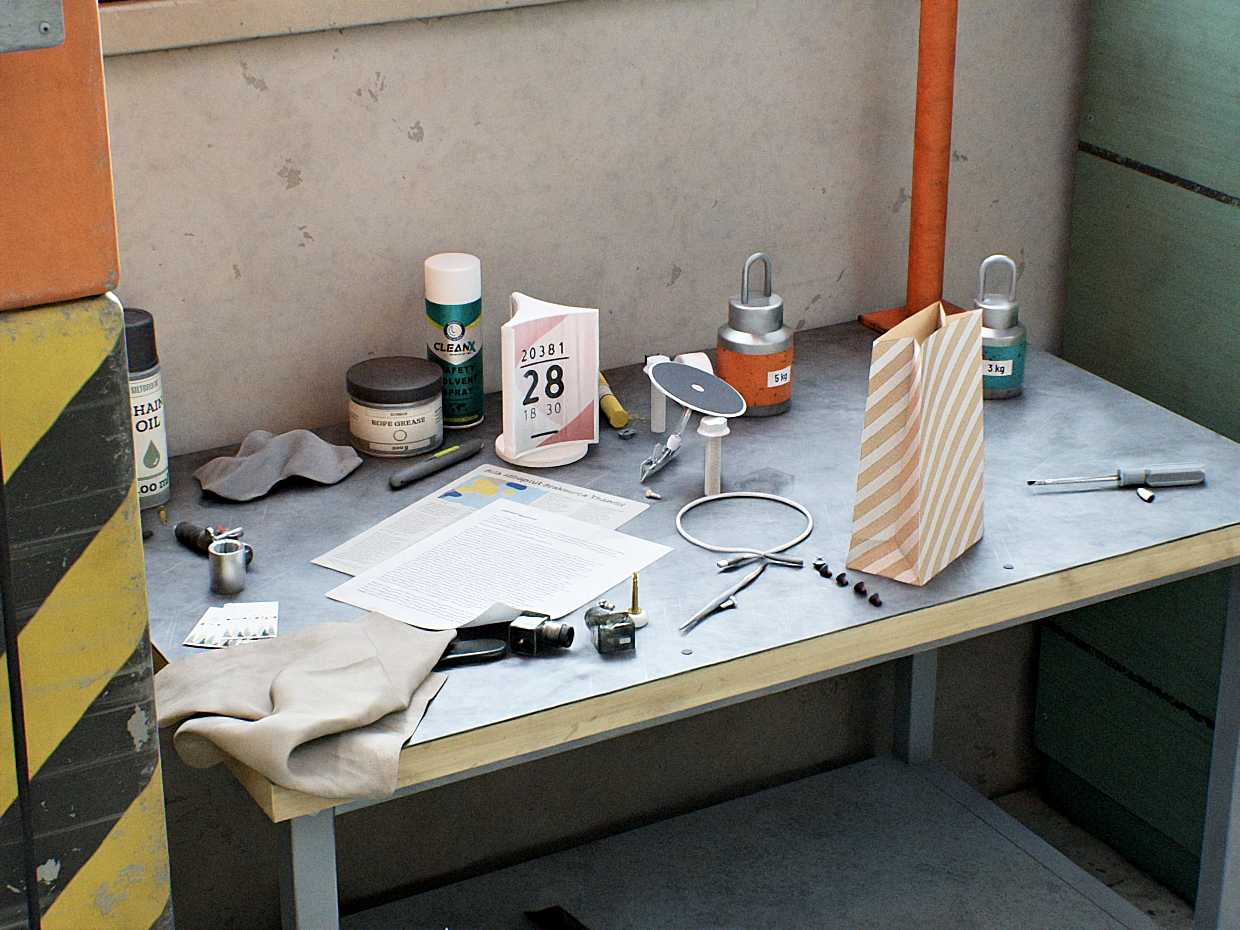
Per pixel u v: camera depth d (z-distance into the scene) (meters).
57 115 1.695
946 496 2.385
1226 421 3.003
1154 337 3.090
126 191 2.570
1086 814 3.460
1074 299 3.214
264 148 2.632
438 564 2.401
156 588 2.355
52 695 1.846
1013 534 2.472
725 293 3.002
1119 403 2.804
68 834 1.894
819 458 2.654
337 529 2.481
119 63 2.519
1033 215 3.208
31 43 1.556
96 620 1.843
